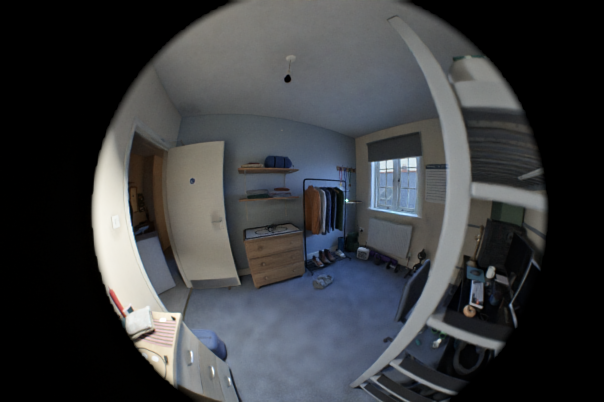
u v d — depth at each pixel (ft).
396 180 6.948
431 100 2.823
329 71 2.666
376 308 3.871
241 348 2.016
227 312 3.244
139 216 3.573
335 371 1.681
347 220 9.383
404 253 6.237
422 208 5.474
